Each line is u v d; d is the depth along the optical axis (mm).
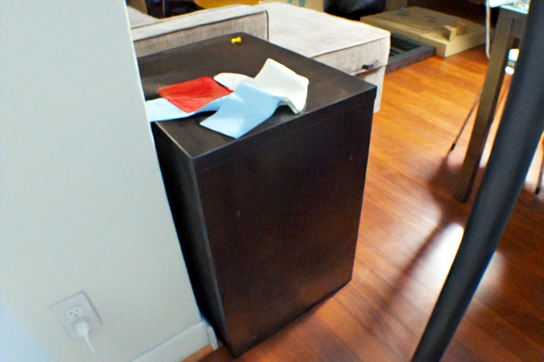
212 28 1214
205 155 618
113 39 528
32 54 464
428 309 1092
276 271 903
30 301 614
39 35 459
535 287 1125
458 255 223
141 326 824
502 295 1112
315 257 988
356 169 922
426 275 1199
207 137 657
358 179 948
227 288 814
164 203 719
